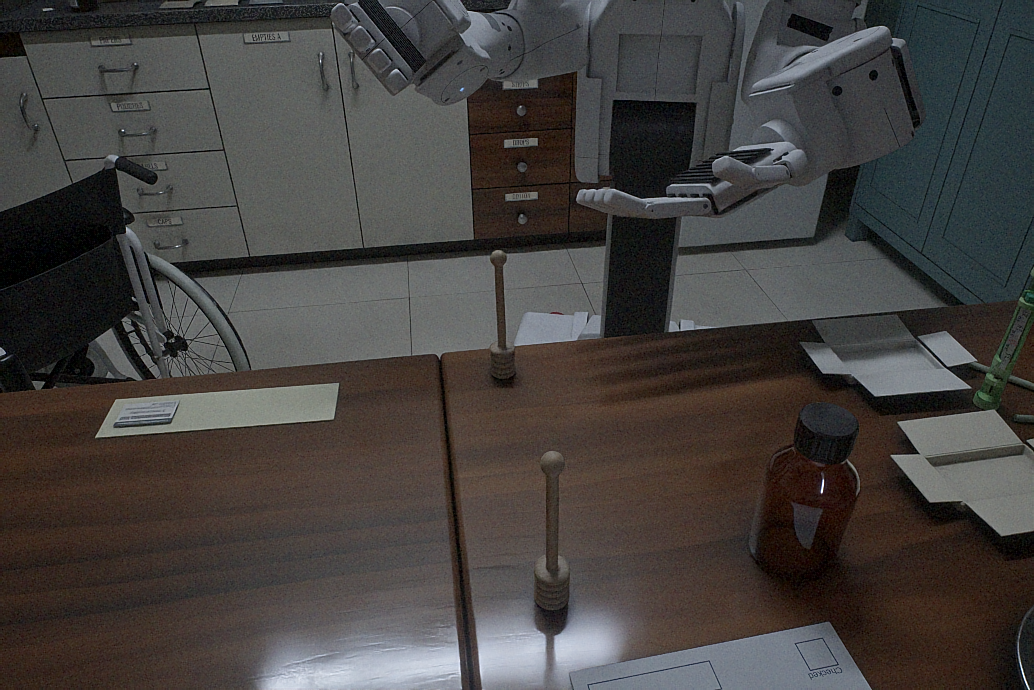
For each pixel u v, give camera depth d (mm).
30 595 427
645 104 1053
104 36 2153
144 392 587
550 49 963
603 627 405
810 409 395
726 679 377
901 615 408
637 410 560
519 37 917
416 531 464
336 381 596
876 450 519
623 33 977
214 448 531
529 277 2623
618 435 536
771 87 606
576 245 2827
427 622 409
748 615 410
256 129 2365
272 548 454
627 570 437
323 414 559
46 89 2210
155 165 2382
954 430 520
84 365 2070
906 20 2379
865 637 397
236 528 468
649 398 571
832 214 3029
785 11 900
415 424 550
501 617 411
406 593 425
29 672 386
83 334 1592
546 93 2432
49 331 1504
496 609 416
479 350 629
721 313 2406
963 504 466
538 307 2453
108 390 590
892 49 621
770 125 603
